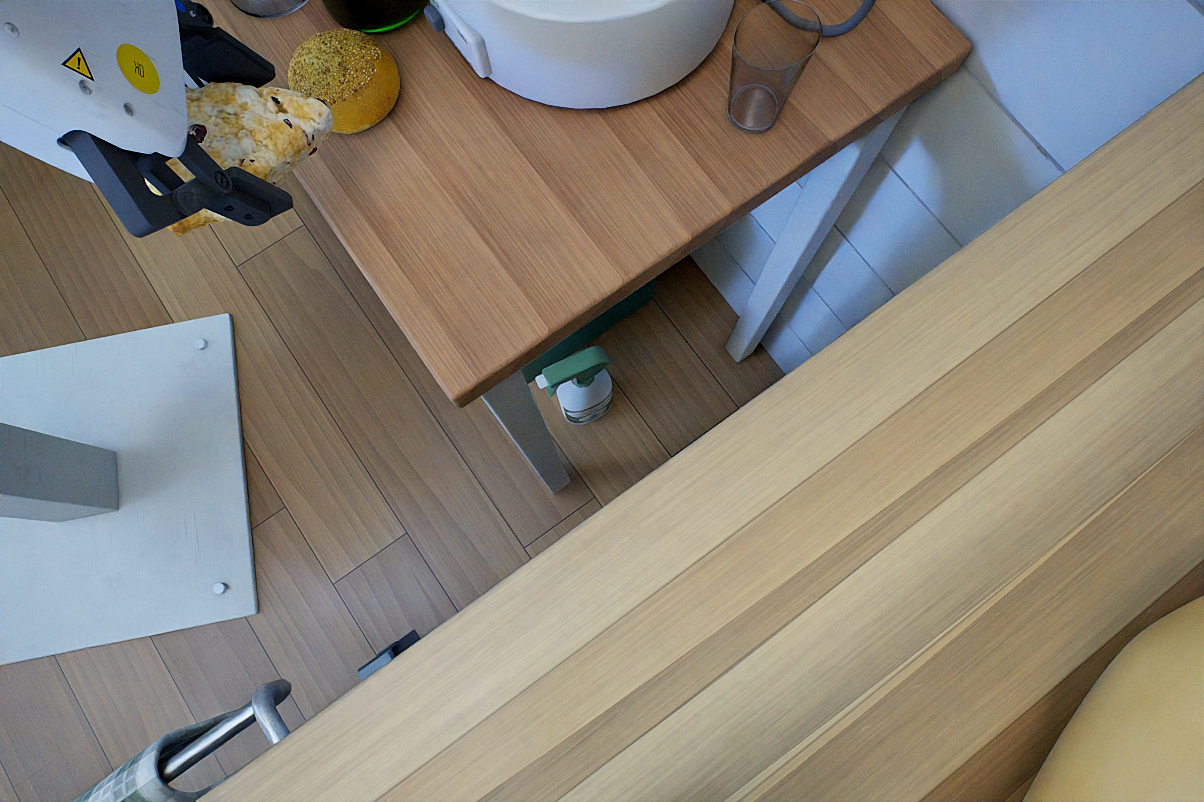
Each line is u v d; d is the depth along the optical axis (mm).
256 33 534
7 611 1158
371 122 503
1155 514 300
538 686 288
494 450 1222
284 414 1240
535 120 515
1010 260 327
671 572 298
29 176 1349
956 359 317
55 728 1130
